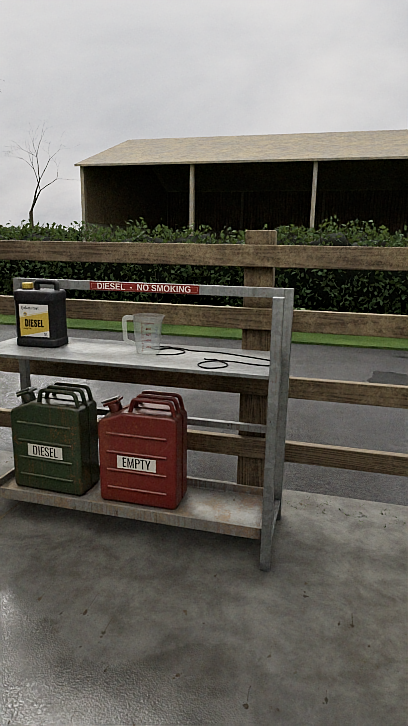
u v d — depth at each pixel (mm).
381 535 2110
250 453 2276
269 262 2064
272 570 1872
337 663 1460
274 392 1703
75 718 1278
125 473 2076
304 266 2031
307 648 1513
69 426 2090
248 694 1355
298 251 2024
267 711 1306
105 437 2062
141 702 1326
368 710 1314
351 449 2165
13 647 1497
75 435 2092
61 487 2173
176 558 1933
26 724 1260
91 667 1432
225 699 1339
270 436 1742
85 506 2059
